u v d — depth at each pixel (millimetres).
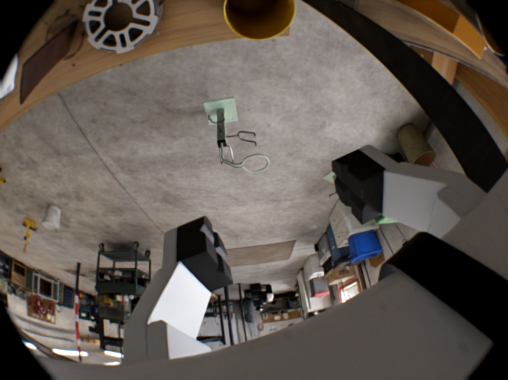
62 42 200
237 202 2498
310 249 4423
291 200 2622
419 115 1652
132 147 1587
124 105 1261
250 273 5505
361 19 195
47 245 3014
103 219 2437
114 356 7040
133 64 1041
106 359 5954
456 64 910
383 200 65
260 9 282
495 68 229
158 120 1433
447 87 114
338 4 229
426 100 142
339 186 76
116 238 2946
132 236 2934
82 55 269
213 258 60
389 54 172
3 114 256
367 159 65
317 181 2358
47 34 190
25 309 3820
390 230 2729
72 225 2470
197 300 61
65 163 1533
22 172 1423
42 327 4314
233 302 10110
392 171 57
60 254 3443
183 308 55
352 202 70
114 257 3152
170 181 2023
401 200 59
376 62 1222
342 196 77
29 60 128
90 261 3842
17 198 1716
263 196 2465
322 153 1983
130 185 1973
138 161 1729
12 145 1115
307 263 5045
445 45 227
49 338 4481
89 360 4886
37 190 1714
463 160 115
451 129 122
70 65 274
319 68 1265
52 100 1012
